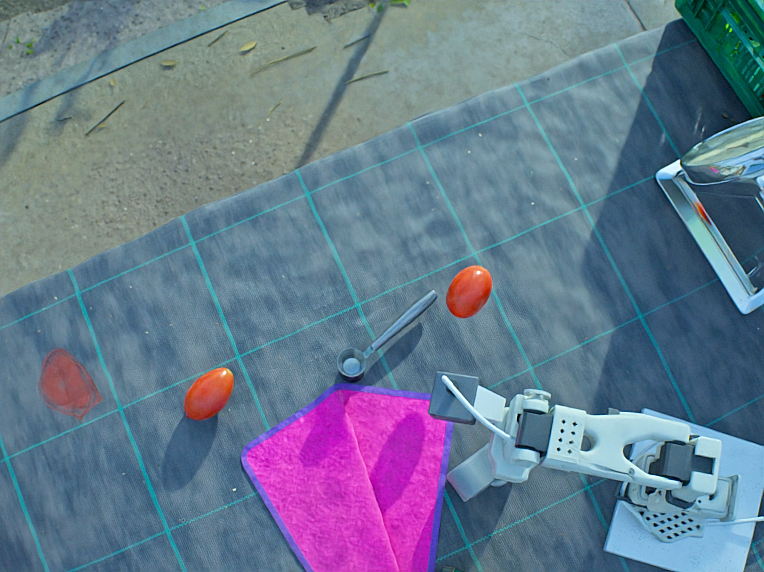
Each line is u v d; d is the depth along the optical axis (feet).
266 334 3.551
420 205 3.698
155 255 3.630
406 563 3.319
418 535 3.348
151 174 6.475
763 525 3.369
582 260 3.645
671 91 3.857
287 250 3.642
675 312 3.593
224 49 6.754
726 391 3.508
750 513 3.343
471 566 3.326
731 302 3.606
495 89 3.836
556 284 3.617
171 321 3.560
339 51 6.755
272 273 3.616
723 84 3.874
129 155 6.513
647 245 3.666
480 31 6.820
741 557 3.298
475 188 3.720
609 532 3.334
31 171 6.480
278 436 3.440
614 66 3.883
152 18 6.822
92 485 3.386
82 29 6.798
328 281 3.610
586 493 3.401
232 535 3.347
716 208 3.490
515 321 3.575
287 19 6.827
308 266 3.625
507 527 3.365
